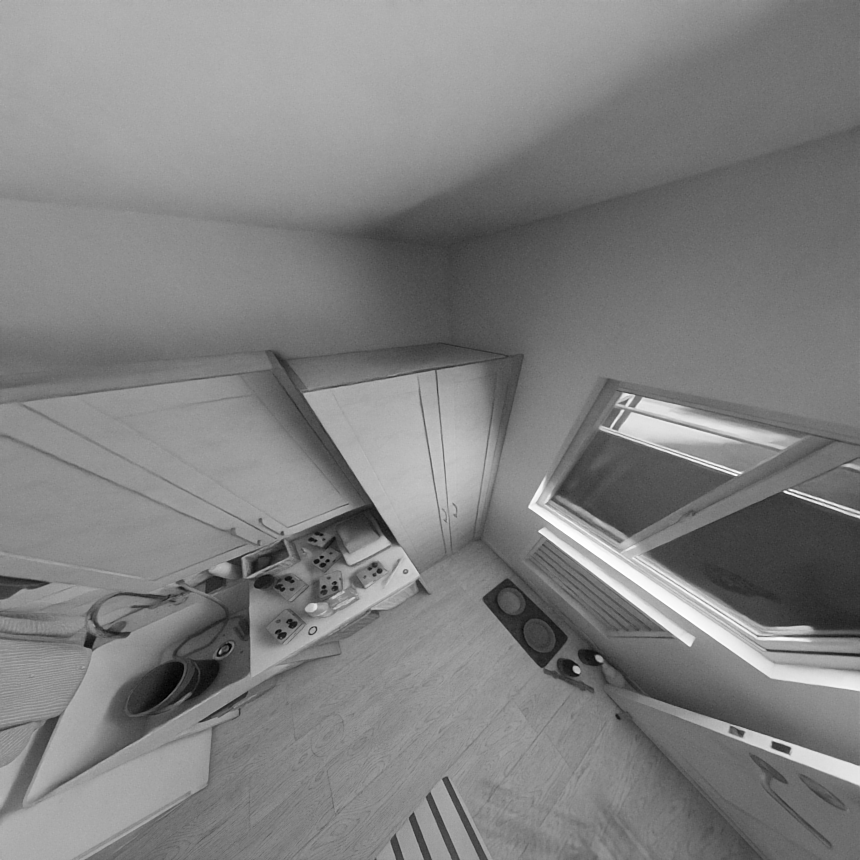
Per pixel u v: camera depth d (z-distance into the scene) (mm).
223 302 570
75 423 377
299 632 920
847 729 562
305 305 657
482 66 177
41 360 487
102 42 156
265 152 272
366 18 146
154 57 166
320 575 1113
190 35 153
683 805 995
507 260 622
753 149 285
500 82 191
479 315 795
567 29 154
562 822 967
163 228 462
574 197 409
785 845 743
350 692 1301
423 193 382
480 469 1131
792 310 335
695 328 418
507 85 193
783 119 237
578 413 691
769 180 301
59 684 751
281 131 239
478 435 912
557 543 1090
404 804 1008
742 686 735
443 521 1313
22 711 665
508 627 1544
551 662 1394
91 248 436
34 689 709
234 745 1151
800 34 160
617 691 1187
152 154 271
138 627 980
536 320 645
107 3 136
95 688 865
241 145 259
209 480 552
